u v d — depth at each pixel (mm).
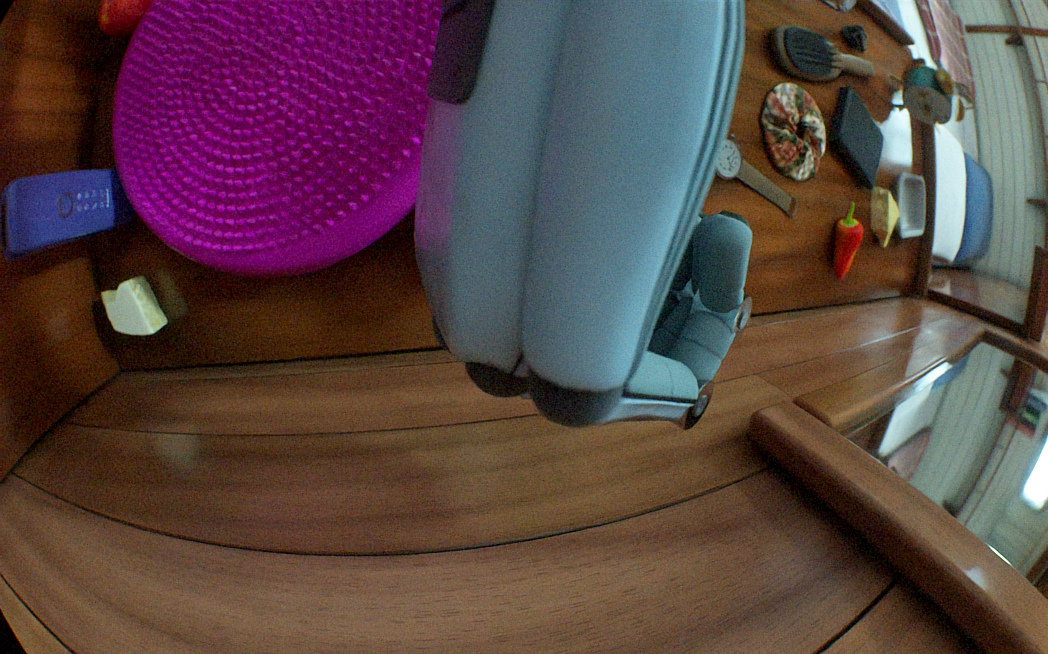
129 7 89
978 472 88
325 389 238
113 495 93
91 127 141
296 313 266
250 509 122
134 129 147
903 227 416
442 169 64
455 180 59
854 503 101
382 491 149
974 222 651
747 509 131
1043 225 476
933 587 53
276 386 237
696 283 111
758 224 344
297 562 103
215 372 251
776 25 282
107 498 89
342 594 94
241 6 150
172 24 126
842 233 355
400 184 221
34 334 97
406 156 213
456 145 57
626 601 98
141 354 228
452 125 57
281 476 148
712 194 322
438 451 180
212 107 172
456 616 93
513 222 56
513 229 56
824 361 261
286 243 216
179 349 242
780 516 123
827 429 143
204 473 136
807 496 130
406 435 192
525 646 84
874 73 311
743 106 303
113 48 122
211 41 154
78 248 158
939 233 556
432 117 69
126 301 189
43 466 71
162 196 176
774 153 318
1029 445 77
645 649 80
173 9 121
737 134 310
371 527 127
